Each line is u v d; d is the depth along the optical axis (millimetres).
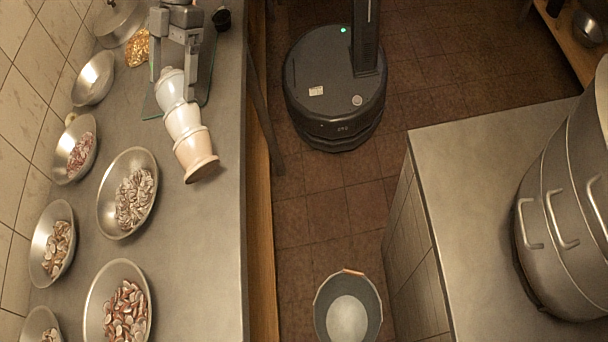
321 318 1084
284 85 1402
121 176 569
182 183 564
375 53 1288
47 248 519
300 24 1947
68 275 506
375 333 947
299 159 1515
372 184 1410
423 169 644
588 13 1473
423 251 664
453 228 580
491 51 1673
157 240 519
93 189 589
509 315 489
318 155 1511
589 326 438
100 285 456
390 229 1024
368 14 1120
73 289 492
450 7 1875
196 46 454
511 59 1631
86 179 605
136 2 799
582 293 333
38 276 477
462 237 569
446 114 1519
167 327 450
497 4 1857
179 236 517
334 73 1392
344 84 1357
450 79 1613
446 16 1839
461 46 1712
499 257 539
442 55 1696
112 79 721
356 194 1400
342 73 1386
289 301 1234
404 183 774
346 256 1286
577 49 1341
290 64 1452
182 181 566
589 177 294
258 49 1572
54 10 648
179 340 439
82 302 479
